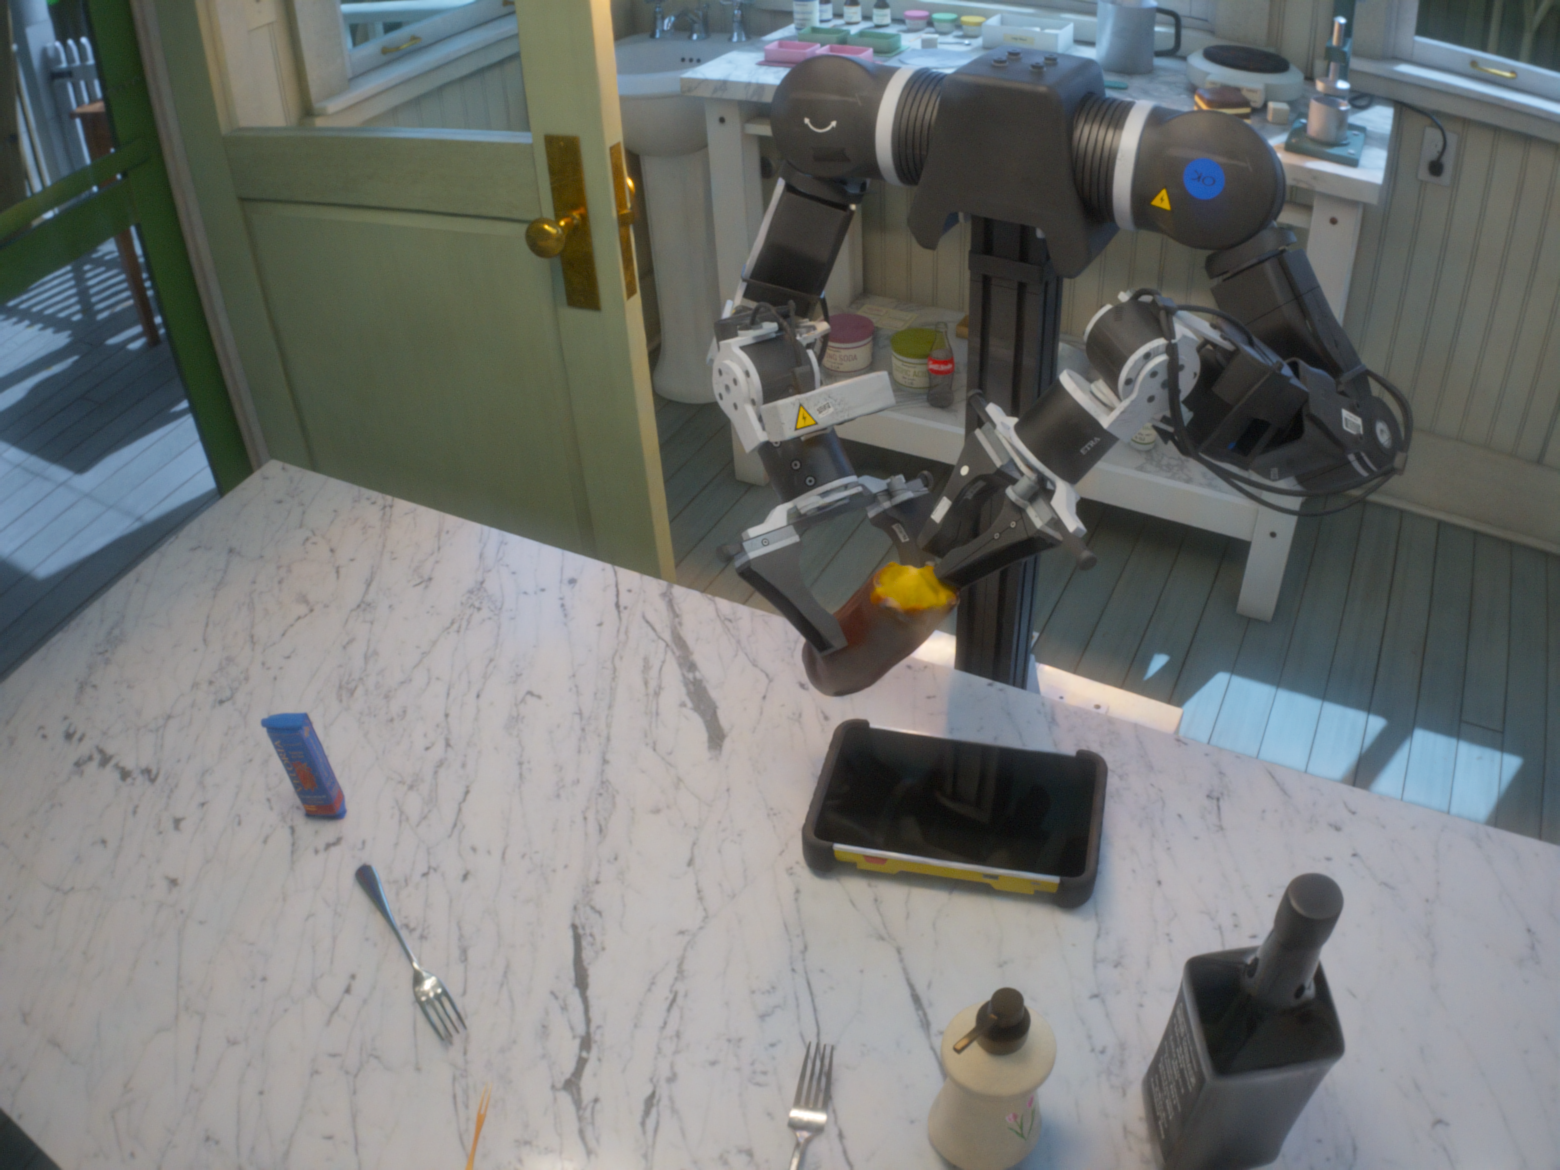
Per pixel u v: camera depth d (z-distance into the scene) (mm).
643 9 2609
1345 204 1679
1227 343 747
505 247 1529
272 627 1173
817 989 846
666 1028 822
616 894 916
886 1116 764
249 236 1736
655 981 854
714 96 2033
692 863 939
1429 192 2074
